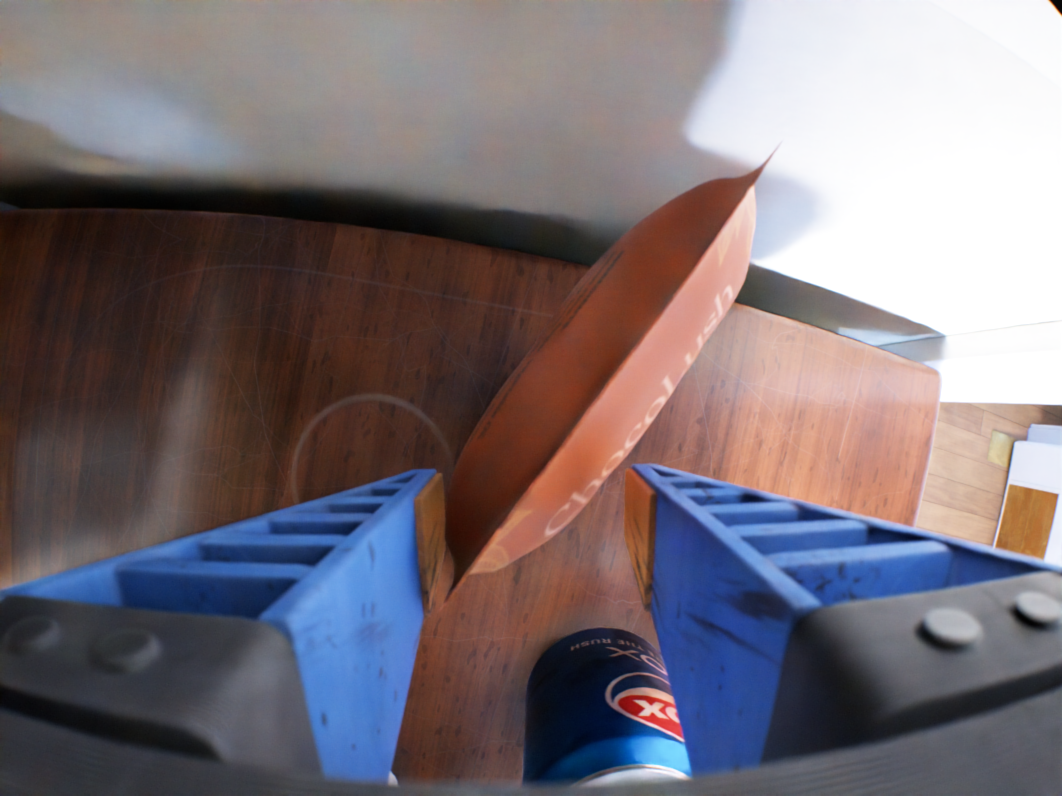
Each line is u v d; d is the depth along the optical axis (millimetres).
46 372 287
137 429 286
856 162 141
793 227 208
